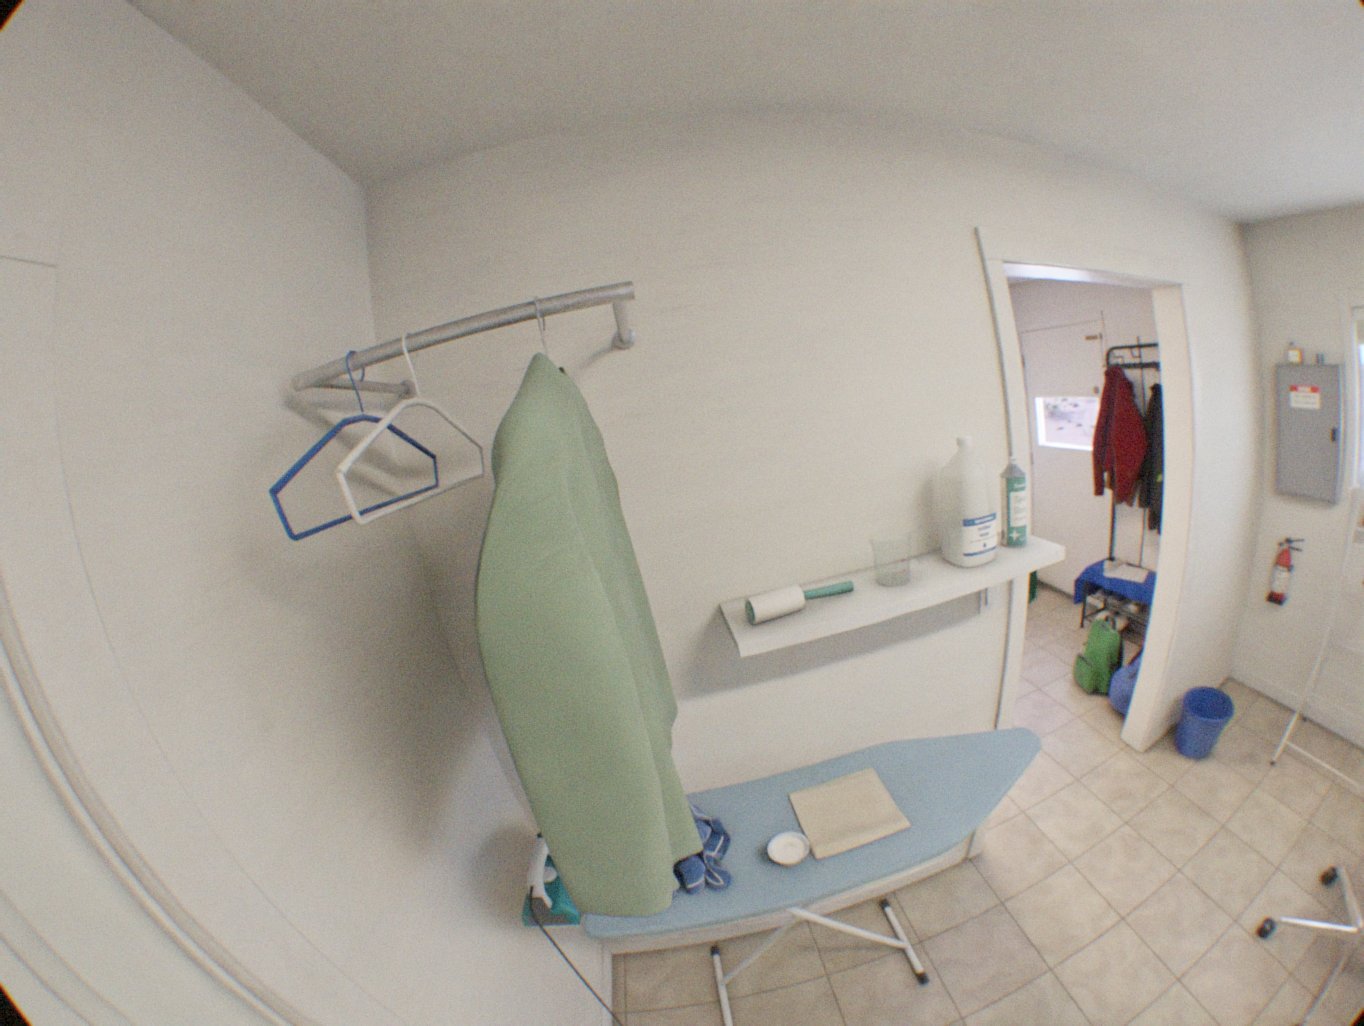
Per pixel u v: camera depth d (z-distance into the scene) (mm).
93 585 196
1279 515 1169
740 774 1099
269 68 310
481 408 875
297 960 243
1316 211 558
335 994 256
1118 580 2147
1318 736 759
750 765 1096
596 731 348
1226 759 1061
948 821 764
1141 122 607
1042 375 2837
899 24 499
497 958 631
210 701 311
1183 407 1130
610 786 356
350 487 690
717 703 1049
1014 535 925
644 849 373
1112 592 2316
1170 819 1003
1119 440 2026
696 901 717
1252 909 444
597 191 818
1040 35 439
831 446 967
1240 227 1003
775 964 1102
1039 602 2997
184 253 305
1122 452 2020
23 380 117
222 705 326
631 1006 992
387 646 709
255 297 453
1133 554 2252
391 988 352
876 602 850
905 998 853
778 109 805
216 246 359
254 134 376
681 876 769
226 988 169
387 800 563
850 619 823
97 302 193
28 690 108
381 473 804
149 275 258
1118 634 1788
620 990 1057
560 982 809
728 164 833
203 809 246
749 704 1059
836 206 872
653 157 815
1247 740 1060
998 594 1086
